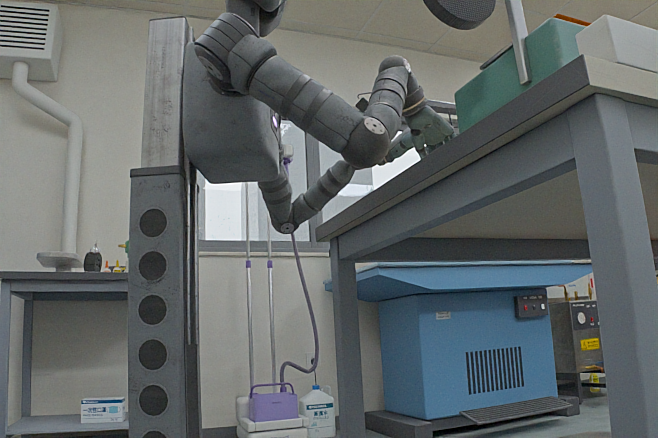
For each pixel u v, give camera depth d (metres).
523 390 2.769
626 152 0.448
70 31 2.961
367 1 3.216
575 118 0.474
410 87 0.990
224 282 2.967
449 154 0.645
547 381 2.838
